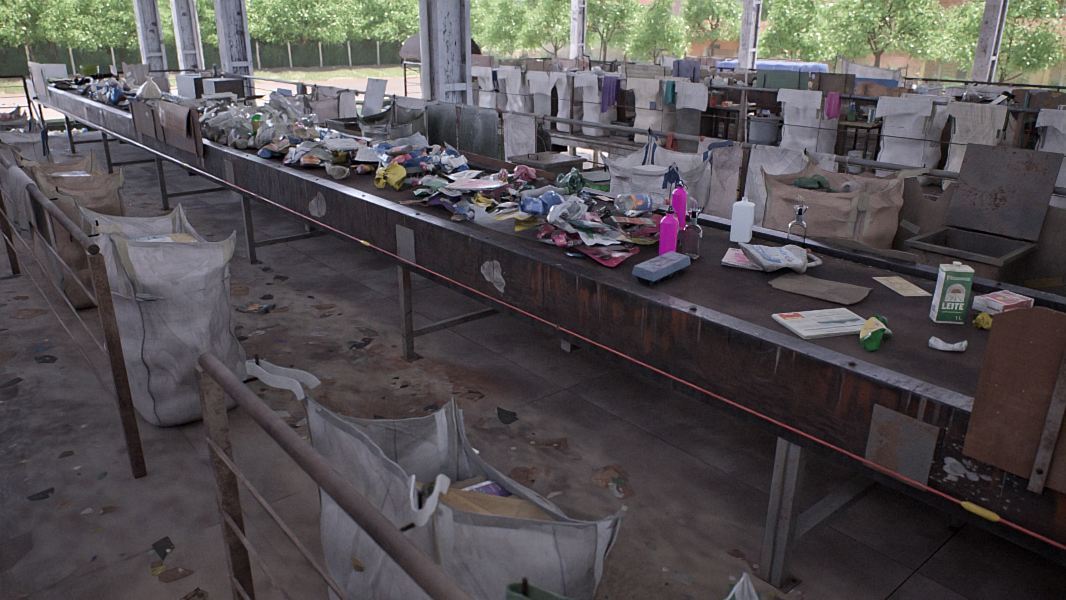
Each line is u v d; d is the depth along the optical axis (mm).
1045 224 4042
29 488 3115
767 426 2458
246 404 1681
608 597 2540
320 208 4771
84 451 3389
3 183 6920
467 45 8682
